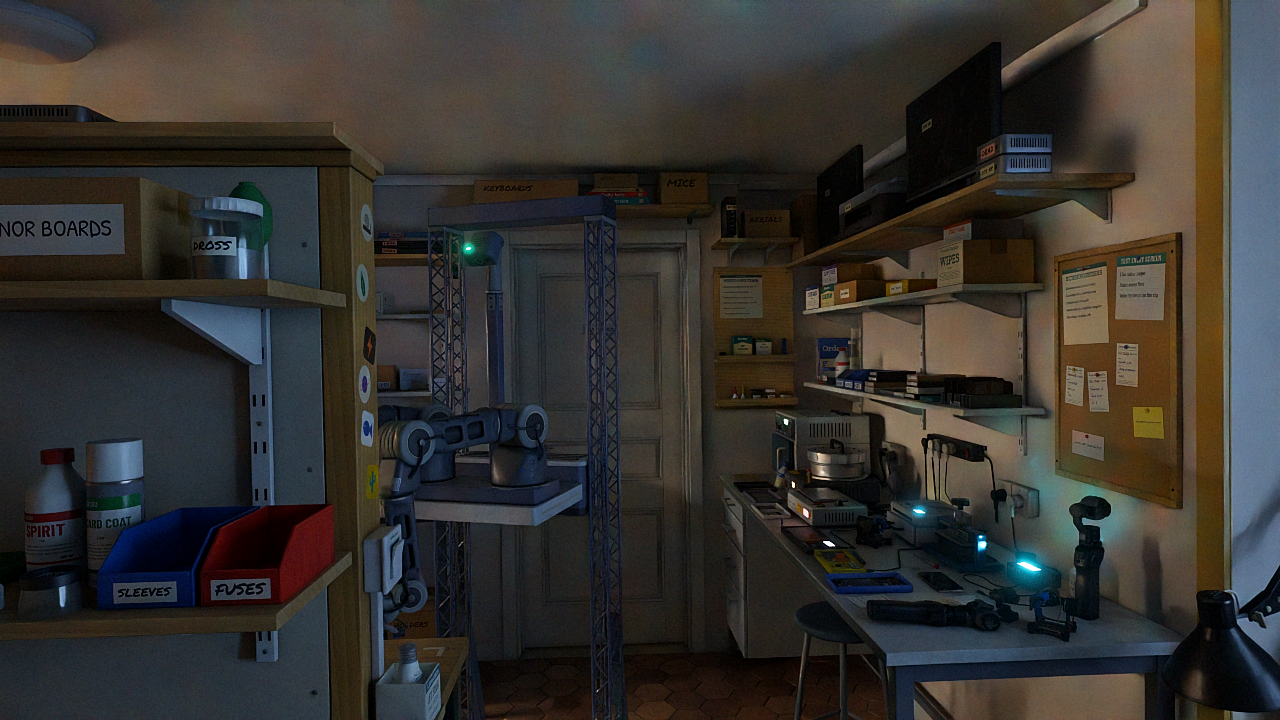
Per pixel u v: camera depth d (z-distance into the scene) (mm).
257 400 984
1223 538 1461
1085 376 1870
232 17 1815
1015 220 2061
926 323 2789
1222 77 1446
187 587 782
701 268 3568
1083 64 1874
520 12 1813
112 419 987
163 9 1767
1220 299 1458
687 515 3588
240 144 969
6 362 979
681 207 3317
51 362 982
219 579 783
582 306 3651
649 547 3688
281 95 2375
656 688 3223
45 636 746
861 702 3069
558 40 1983
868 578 1946
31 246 758
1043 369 2063
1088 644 1528
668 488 3681
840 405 3615
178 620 753
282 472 1000
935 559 2138
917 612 1638
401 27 1887
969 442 2455
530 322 3631
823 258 3176
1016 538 2211
